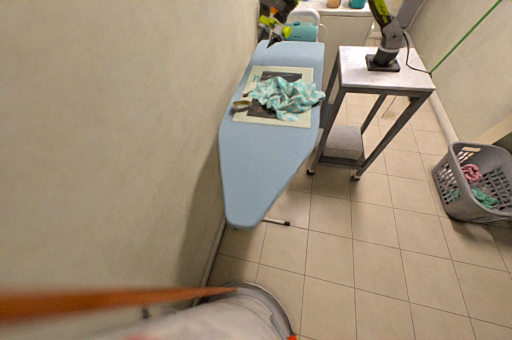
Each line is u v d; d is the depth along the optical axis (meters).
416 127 1.800
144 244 0.572
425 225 1.296
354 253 1.225
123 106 0.424
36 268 0.317
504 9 1.393
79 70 0.329
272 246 1.278
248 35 1.204
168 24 0.516
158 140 0.555
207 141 0.880
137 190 0.508
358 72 0.895
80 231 0.378
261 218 0.499
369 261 1.194
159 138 0.558
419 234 1.266
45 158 0.304
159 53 0.502
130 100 0.439
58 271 0.351
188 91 0.662
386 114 1.922
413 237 1.258
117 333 0.202
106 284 0.461
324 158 1.392
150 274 0.627
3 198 0.266
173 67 0.565
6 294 0.113
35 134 0.287
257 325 0.444
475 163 1.420
